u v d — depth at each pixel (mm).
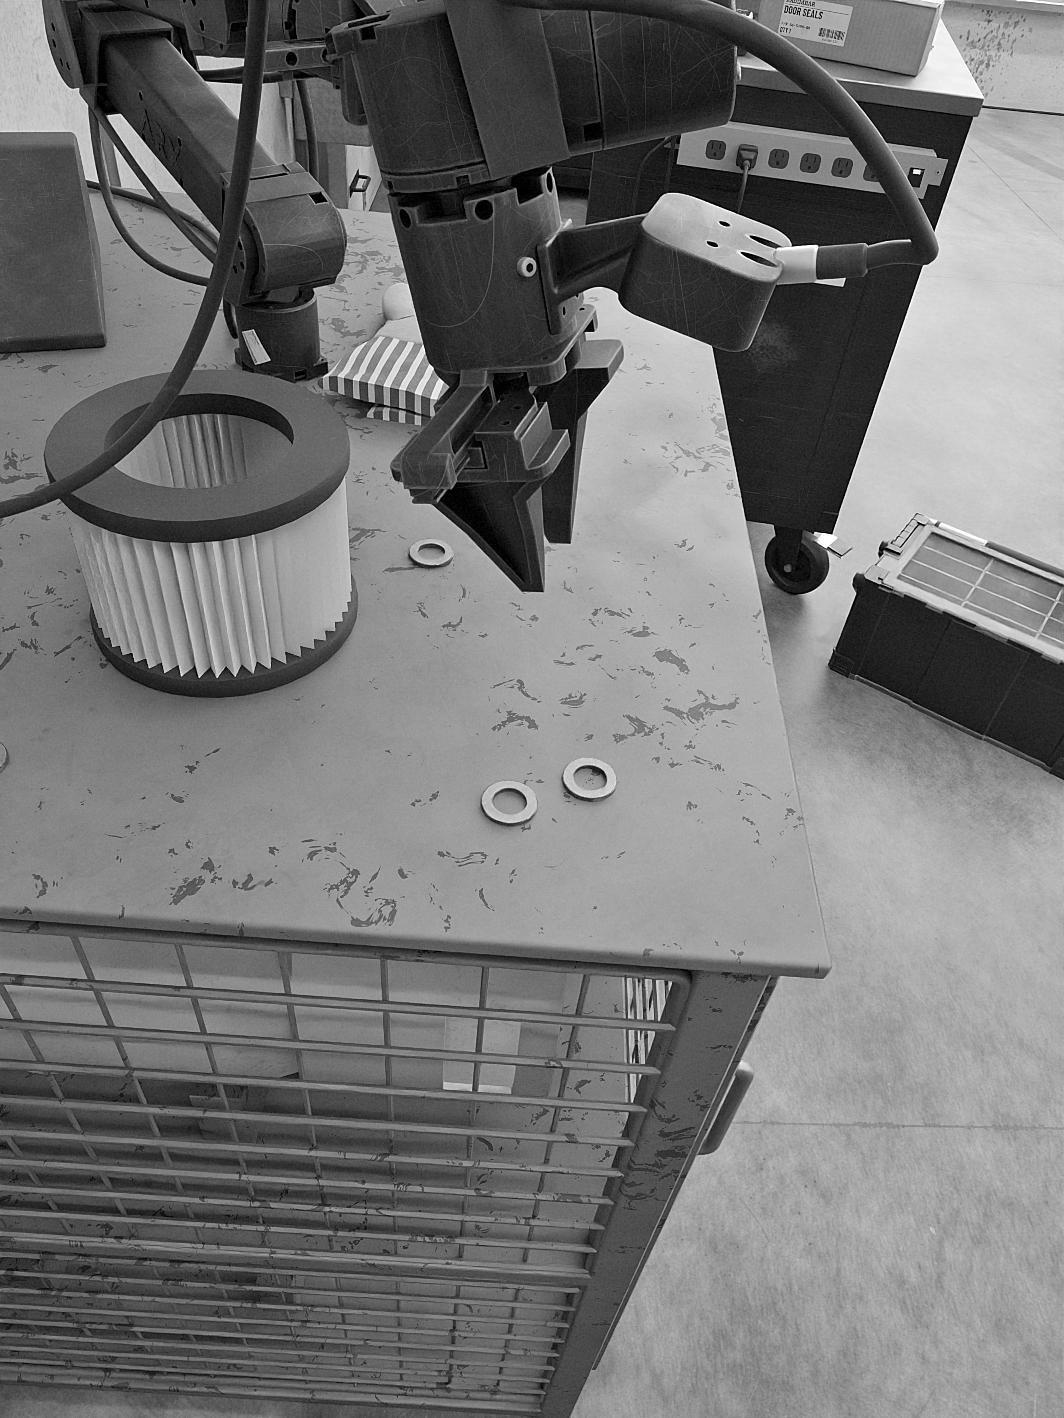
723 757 546
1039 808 1954
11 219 822
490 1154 856
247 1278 1180
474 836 495
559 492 441
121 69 763
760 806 524
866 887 1788
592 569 655
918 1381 1258
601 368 406
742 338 332
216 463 585
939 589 2103
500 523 407
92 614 568
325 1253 790
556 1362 982
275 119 2736
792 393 2006
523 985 675
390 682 566
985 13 5354
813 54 1718
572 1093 899
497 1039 873
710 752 548
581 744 545
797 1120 1480
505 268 340
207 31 619
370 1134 860
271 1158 840
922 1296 1327
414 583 630
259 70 354
